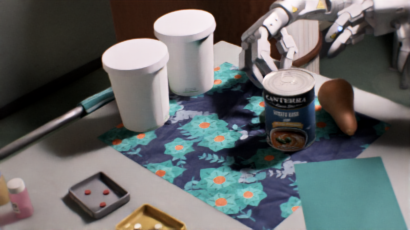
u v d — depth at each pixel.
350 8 1.071
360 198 0.972
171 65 1.250
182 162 1.098
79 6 3.121
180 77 1.256
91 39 3.240
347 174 1.024
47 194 1.061
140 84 1.126
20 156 1.164
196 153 1.116
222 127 1.175
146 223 0.971
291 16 1.228
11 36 2.901
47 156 1.156
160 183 1.057
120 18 2.740
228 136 1.149
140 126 1.181
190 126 1.189
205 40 1.224
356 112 1.172
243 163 1.079
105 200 1.028
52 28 3.049
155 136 1.173
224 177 1.052
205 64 1.252
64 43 3.128
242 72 1.341
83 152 1.155
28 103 3.081
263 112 1.166
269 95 1.054
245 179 1.042
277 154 1.089
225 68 1.363
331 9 1.282
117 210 1.010
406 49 1.046
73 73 3.220
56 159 1.145
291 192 1.002
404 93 2.831
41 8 2.968
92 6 3.177
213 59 1.405
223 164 1.082
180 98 1.278
